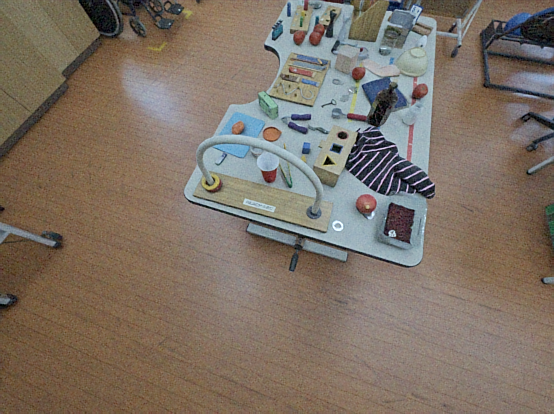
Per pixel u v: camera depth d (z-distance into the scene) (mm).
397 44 1189
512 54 2307
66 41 2142
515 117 1964
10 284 1469
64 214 1668
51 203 1707
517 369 1232
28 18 1850
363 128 985
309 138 968
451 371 1235
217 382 1236
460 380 1218
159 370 1264
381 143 906
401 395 1197
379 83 1059
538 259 1470
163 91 2179
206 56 2383
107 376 1256
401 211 795
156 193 1725
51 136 1977
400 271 1457
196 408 1192
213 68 2302
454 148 1842
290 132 983
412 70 1089
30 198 1728
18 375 1263
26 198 1729
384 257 758
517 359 1250
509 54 2243
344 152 821
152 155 1871
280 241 1502
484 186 1695
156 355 1293
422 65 1076
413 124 989
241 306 1391
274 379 1237
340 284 1433
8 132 1840
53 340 1333
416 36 1243
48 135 1983
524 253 1487
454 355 1265
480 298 1382
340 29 1204
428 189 814
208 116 2036
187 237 1578
